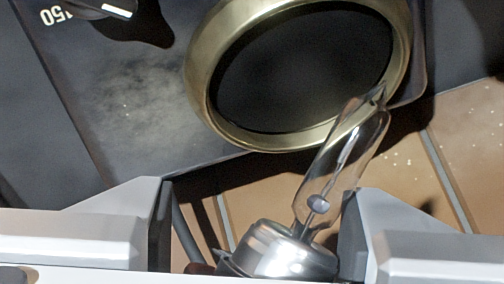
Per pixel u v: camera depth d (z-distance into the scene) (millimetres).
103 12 259
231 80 310
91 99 315
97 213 130
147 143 337
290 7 279
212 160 352
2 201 456
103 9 258
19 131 415
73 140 425
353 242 138
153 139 336
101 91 312
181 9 289
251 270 146
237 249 151
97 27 289
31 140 421
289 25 294
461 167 408
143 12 287
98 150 337
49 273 113
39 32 288
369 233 135
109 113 322
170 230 159
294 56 305
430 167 413
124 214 141
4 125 410
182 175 459
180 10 289
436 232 125
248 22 282
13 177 439
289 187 431
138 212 142
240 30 284
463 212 401
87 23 287
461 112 424
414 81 334
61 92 313
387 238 123
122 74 307
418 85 337
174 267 430
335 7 290
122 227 126
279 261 144
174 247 436
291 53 304
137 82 311
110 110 320
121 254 121
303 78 314
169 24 293
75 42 293
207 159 350
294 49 302
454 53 418
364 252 134
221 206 444
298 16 291
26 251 122
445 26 404
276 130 334
